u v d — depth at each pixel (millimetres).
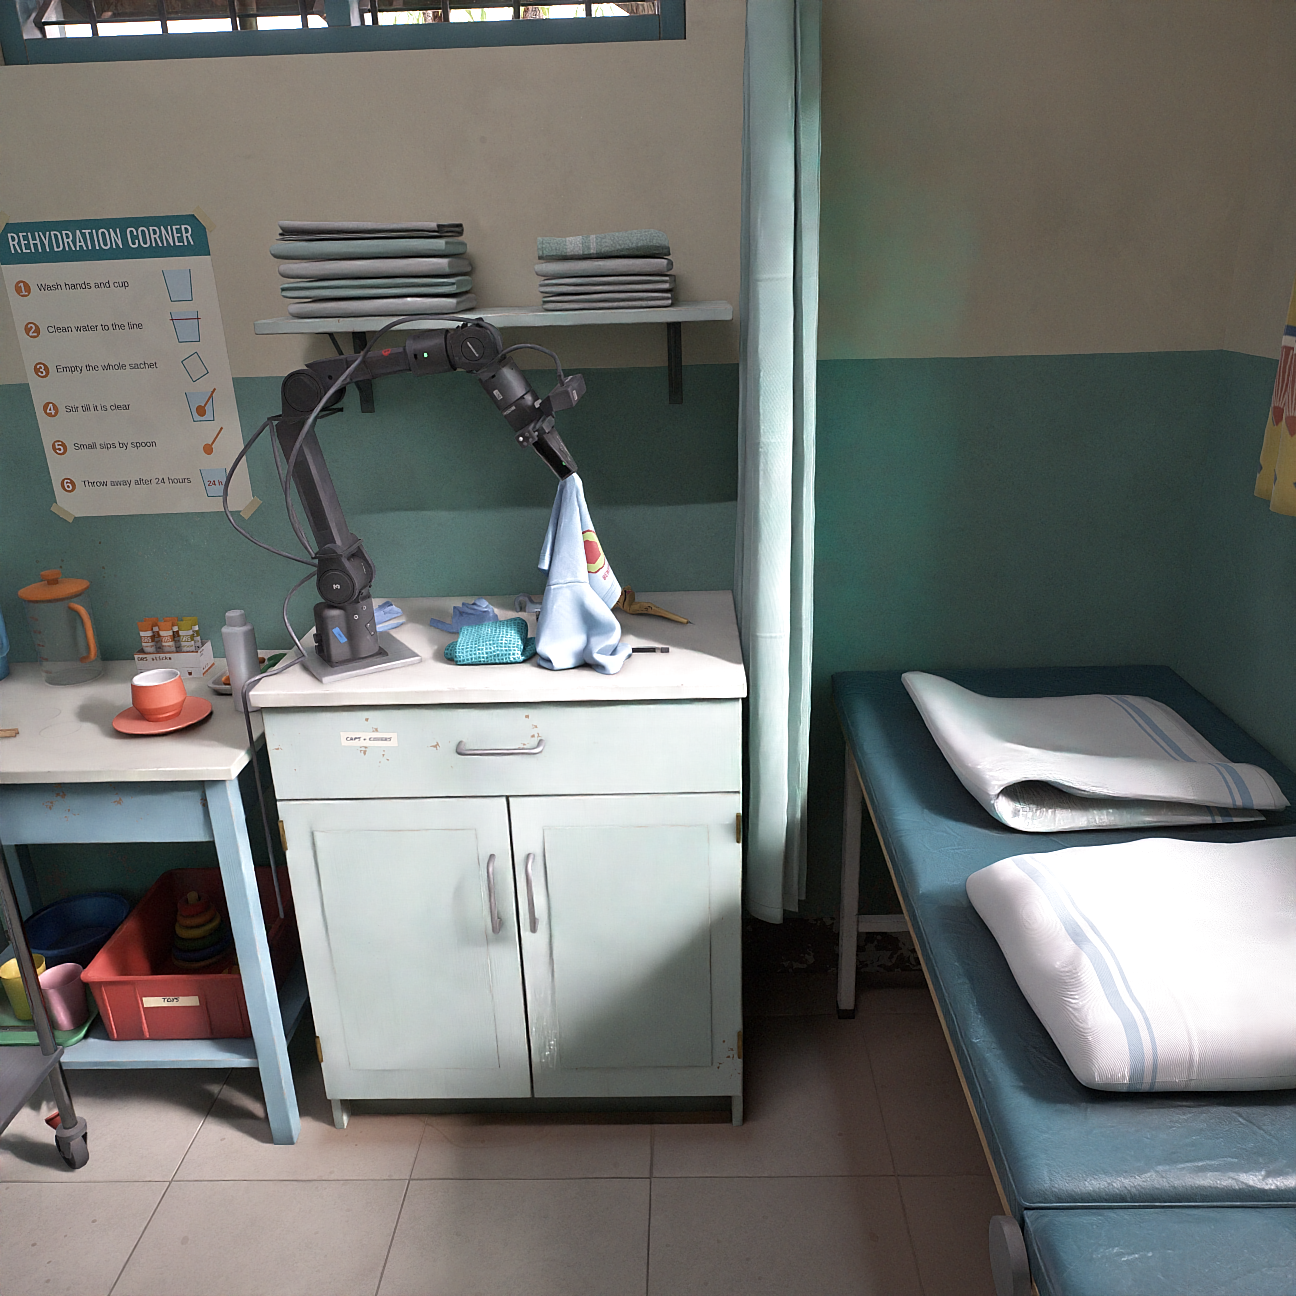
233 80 1729
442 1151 1862
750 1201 1744
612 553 1984
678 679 1588
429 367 1522
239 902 1715
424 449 1926
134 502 1969
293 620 2042
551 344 1859
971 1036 1078
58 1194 1800
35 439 1934
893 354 1853
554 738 1622
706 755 1627
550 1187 1783
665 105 1728
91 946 2054
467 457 1929
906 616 2014
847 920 2070
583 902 1717
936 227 1782
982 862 1377
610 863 1691
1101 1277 819
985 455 1909
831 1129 1882
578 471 1934
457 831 1677
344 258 1635
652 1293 1595
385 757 1639
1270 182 1679
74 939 2172
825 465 1921
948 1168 1794
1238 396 1790
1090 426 1888
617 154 1754
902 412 1886
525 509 1959
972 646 2032
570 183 1770
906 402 1880
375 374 1533
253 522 1978
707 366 1866
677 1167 1814
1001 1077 1019
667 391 1882
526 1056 1827
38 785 1657
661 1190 1770
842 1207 1728
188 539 1992
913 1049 2062
